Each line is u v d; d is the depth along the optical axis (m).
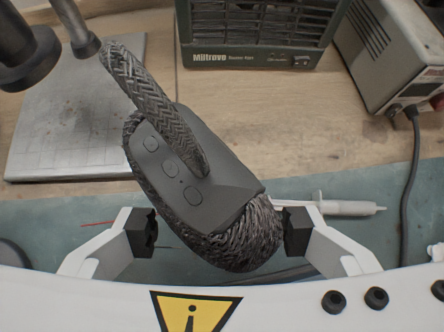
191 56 0.252
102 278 0.073
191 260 0.200
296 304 0.051
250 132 0.249
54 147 0.222
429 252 0.201
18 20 0.128
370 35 0.225
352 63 0.268
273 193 0.224
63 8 0.202
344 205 0.206
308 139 0.248
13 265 0.173
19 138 0.225
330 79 0.280
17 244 0.195
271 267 0.199
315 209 0.098
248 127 0.251
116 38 0.279
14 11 0.124
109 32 0.301
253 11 0.200
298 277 0.174
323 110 0.262
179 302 0.052
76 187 0.221
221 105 0.260
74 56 0.266
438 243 0.205
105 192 0.221
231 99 0.263
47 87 0.250
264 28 0.220
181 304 0.052
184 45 0.238
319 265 0.089
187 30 0.217
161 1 0.312
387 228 0.212
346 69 0.288
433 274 0.053
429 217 0.216
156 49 0.289
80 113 0.237
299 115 0.258
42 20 0.296
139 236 0.091
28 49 0.144
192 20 0.207
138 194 0.220
